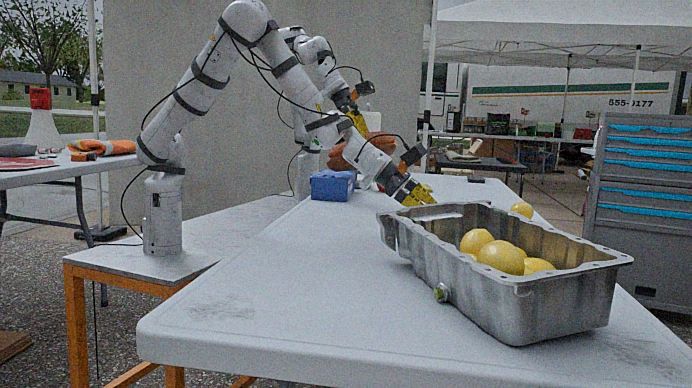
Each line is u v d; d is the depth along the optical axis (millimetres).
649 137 2416
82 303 1232
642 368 581
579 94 10066
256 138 3244
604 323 646
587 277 621
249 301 721
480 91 10354
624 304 783
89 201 4685
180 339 604
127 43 3302
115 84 3356
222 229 1532
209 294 740
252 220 1671
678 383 551
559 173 9135
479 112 10432
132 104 3376
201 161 3361
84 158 2158
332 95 1500
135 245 1310
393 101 3099
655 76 9793
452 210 983
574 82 10042
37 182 1810
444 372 558
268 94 3173
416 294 782
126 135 3422
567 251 728
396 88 3078
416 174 2293
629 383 546
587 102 10070
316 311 698
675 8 6722
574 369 571
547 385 542
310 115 1112
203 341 600
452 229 956
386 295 771
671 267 2415
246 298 732
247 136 3264
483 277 635
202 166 3366
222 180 3371
